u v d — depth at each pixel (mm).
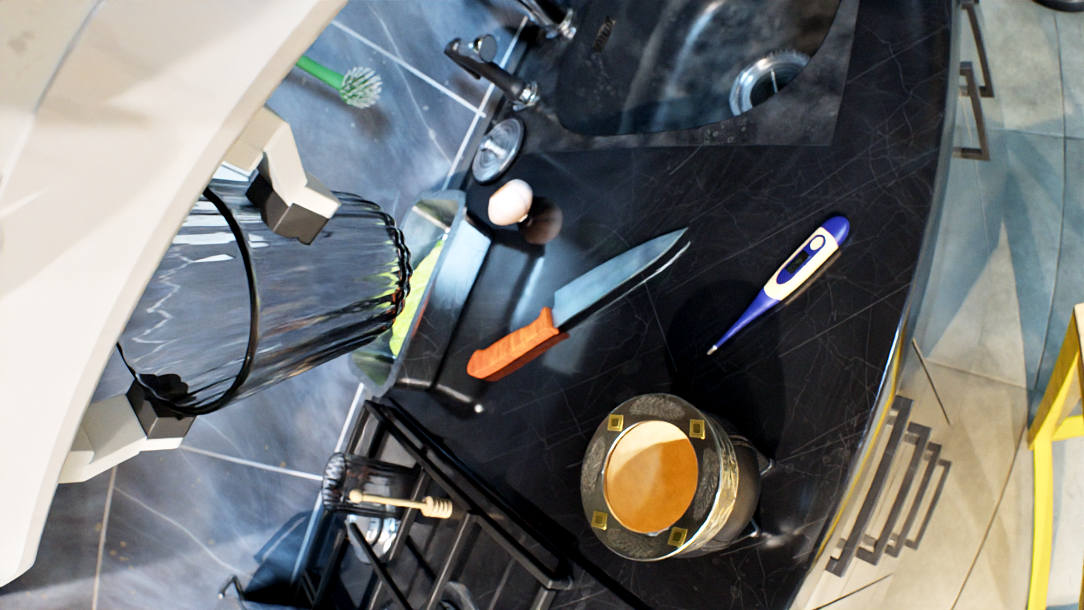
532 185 623
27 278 67
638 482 314
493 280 616
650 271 442
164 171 79
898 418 346
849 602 546
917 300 285
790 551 279
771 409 323
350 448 686
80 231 72
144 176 76
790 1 653
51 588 510
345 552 659
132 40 59
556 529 422
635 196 485
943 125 279
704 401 363
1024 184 826
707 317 384
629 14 718
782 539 286
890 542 613
